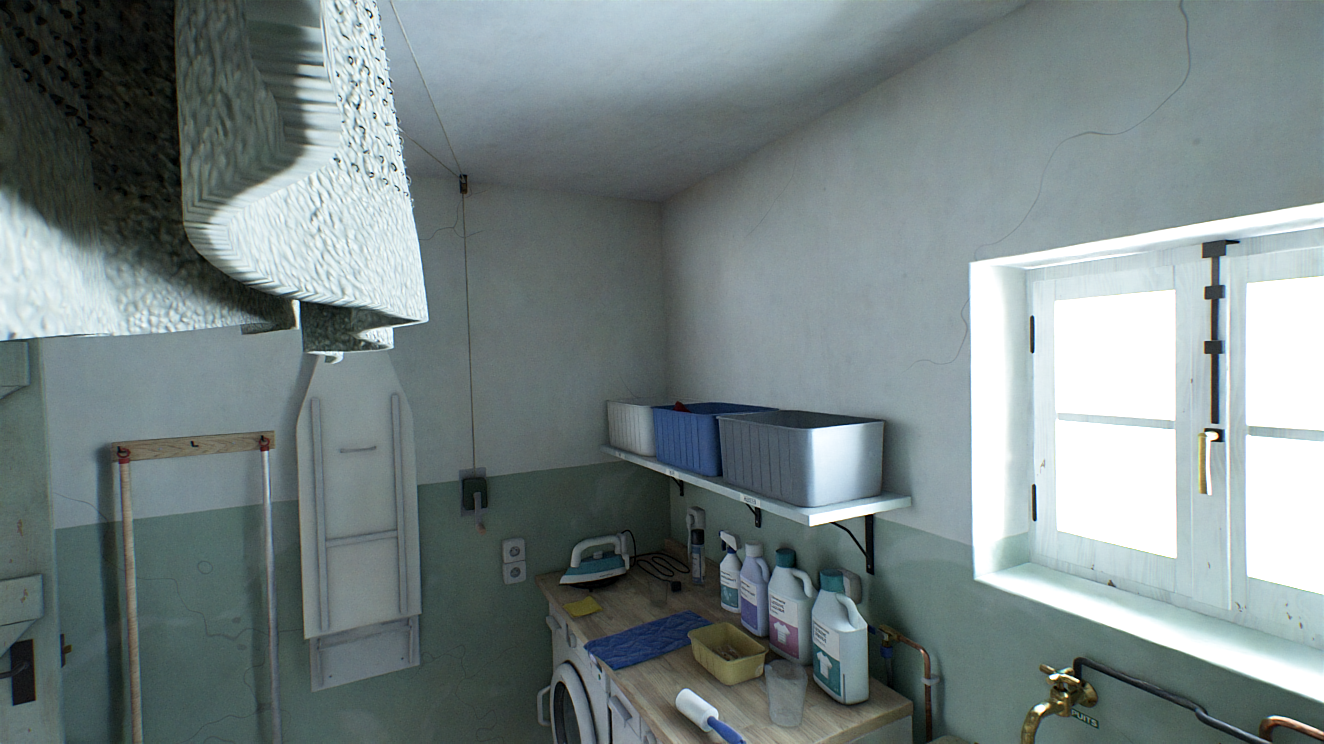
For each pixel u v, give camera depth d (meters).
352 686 2.120
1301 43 0.872
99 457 1.804
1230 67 0.940
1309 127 0.868
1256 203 0.919
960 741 1.392
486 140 1.852
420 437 2.206
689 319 2.467
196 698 1.920
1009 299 1.401
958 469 1.385
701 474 1.819
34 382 1.565
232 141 0.067
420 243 2.197
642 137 1.860
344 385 2.043
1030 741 1.074
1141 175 1.046
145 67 0.173
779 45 1.332
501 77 1.441
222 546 1.942
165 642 1.881
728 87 1.530
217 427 1.929
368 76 0.170
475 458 2.299
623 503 2.587
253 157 0.065
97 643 1.809
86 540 1.795
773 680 1.590
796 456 1.410
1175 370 1.144
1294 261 0.999
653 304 2.638
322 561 2.008
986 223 1.297
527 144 1.895
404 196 0.181
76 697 1.792
